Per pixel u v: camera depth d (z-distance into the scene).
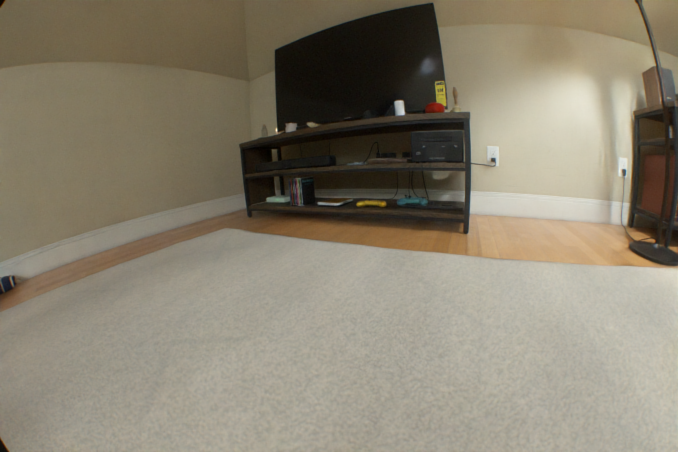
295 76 1.390
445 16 1.031
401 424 0.233
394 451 0.196
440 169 0.969
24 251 0.495
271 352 0.380
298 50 1.329
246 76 1.817
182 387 0.273
